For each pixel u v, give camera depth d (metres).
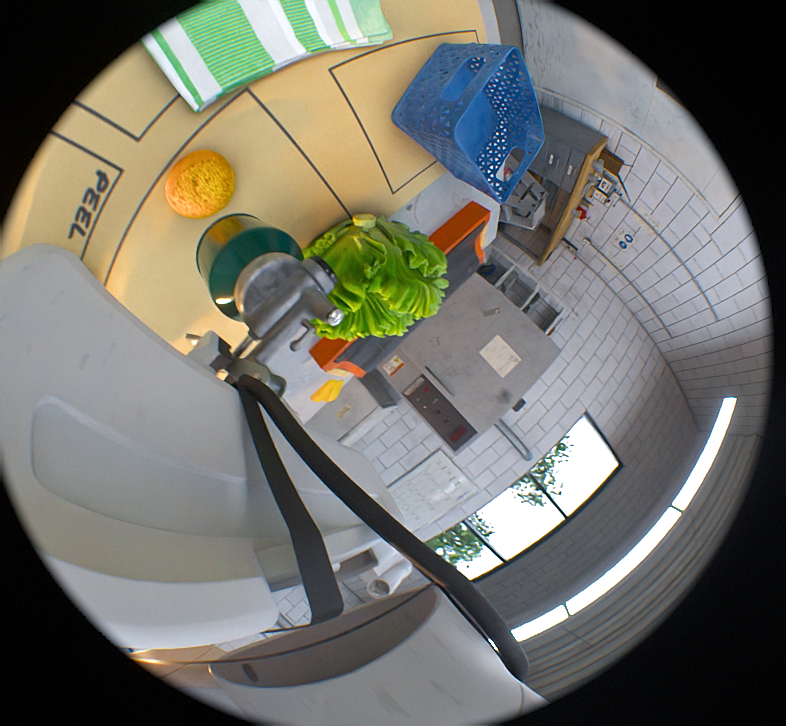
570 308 2.269
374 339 0.655
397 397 2.877
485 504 2.304
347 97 0.158
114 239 0.113
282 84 0.110
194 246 0.199
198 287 0.240
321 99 0.147
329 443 0.114
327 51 0.091
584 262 2.229
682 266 0.759
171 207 0.145
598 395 1.983
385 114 0.201
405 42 0.099
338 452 0.115
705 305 0.608
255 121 0.133
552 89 0.652
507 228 2.622
